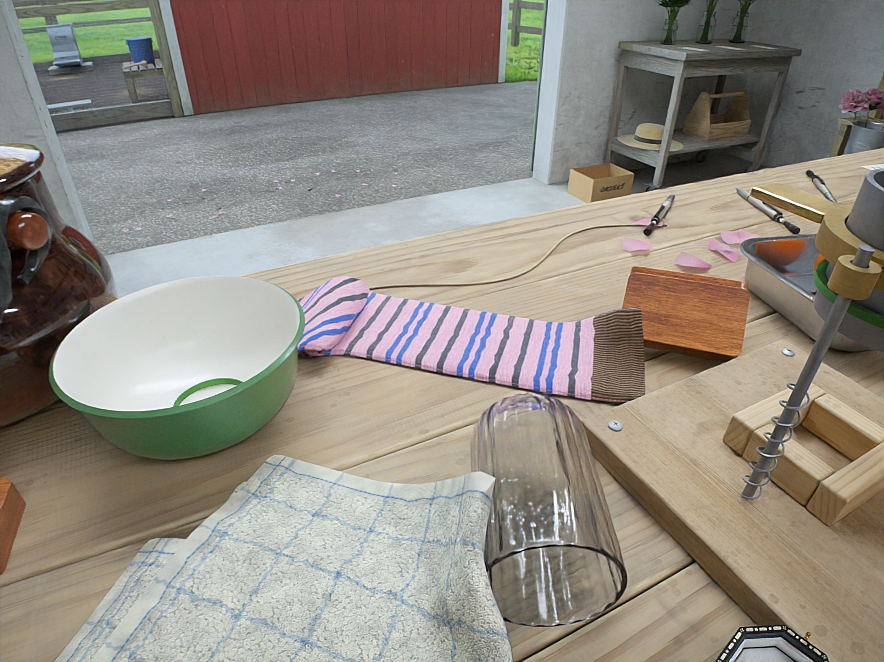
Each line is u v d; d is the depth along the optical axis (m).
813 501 0.272
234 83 5.165
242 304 0.389
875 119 2.743
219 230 2.846
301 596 0.243
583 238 0.600
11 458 0.331
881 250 0.217
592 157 3.473
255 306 0.386
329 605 0.240
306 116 5.011
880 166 0.846
